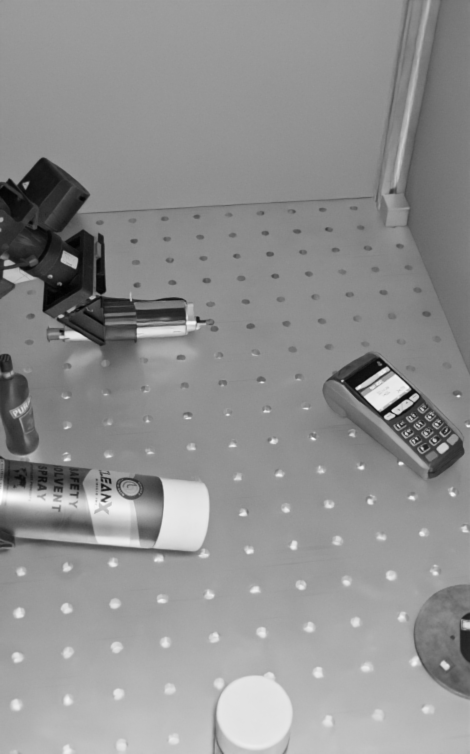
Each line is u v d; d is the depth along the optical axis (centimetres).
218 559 102.7
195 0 122.6
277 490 109.4
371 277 136.7
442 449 110.0
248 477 110.6
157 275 135.8
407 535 105.5
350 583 102.2
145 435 114.7
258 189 146.6
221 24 125.6
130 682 92.4
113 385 120.4
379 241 142.7
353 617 98.1
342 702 91.5
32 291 133.3
